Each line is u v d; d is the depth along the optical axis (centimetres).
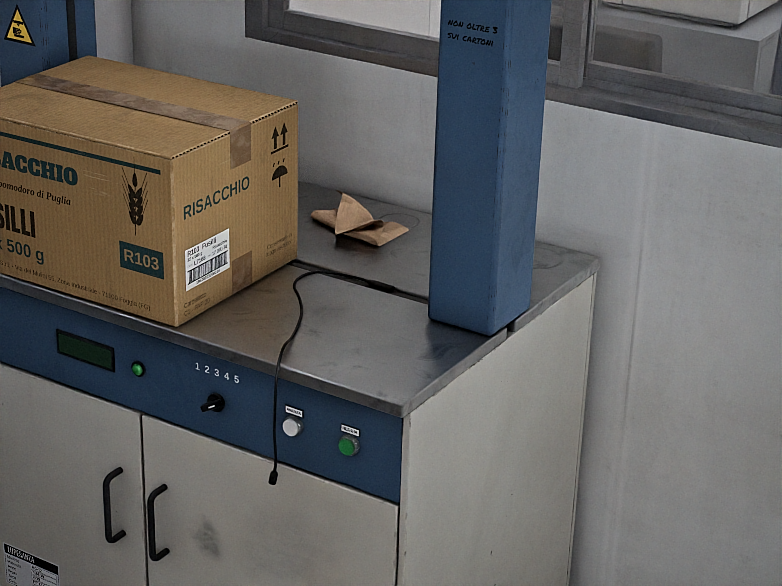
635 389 256.2
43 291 231.6
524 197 218.5
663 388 253.3
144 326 222.9
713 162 235.6
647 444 258.5
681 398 252.2
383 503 212.7
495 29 203.6
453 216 217.0
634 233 246.6
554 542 260.7
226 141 220.4
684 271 244.3
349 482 214.9
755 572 255.8
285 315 225.6
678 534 261.2
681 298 246.1
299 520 222.1
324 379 208.5
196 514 233.0
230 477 226.6
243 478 225.3
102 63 248.0
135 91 235.7
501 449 232.9
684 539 260.9
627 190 244.8
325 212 256.7
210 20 276.9
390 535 213.9
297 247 247.9
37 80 239.4
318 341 218.5
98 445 239.4
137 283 221.7
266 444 220.8
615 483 264.5
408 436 206.6
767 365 242.2
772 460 247.3
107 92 234.8
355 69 264.1
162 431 230.9
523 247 222.3
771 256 235.7
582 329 248.5
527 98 211.8
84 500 245.5
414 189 266.0
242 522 228.4
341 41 265.8
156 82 239.9
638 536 265.6
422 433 209.4
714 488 254.6
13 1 247.3
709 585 261.4
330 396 211.5
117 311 225.3
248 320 223.8
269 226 234.9
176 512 235.2
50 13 246.2
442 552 224.0
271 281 236.1
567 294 240.0
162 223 215.4
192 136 218.2
